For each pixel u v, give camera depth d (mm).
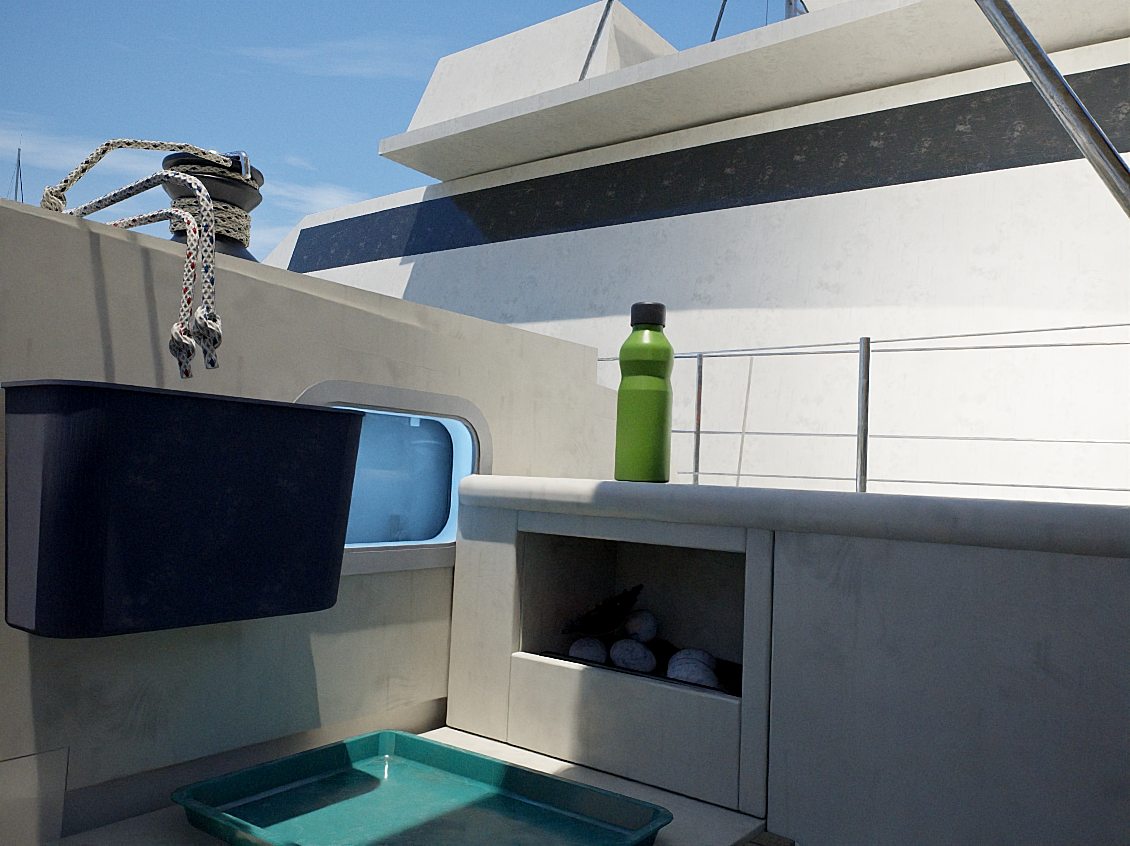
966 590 798
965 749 788
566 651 1210
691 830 865
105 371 821
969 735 787
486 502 1147
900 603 831
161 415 716
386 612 1094
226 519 768
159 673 862
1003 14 966
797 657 887
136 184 738
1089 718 734
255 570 793
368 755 1016
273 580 809
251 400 777
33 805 773
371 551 1071
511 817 869
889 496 846
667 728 970
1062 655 749
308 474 833
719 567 1209
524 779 925
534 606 1154
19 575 701
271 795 900
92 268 812
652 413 1148
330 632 1025
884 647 837
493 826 845
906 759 818
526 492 1103
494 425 1255
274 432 801
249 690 941
